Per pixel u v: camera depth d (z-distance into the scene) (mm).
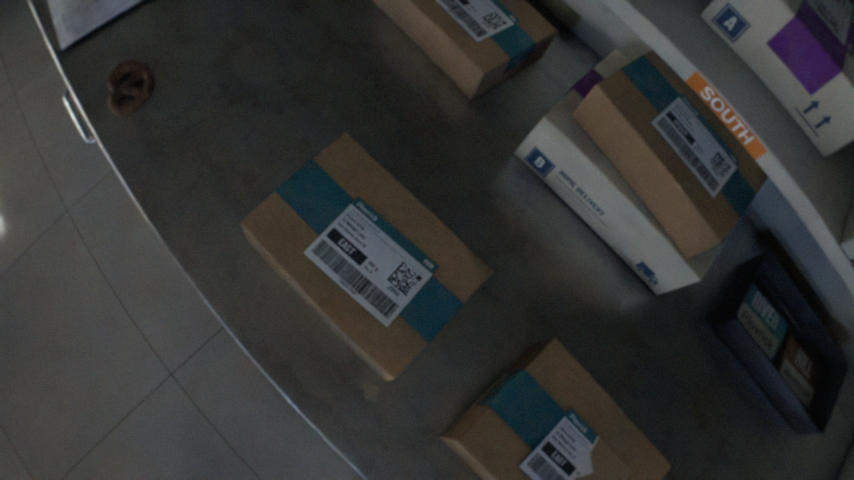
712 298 603
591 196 550
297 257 445
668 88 500
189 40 559
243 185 516
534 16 612
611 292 571
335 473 1156
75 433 1003
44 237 1147
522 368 468
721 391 562
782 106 297
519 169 597
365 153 494
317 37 599
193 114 529
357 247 460
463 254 482
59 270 1133
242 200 510
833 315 623
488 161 592
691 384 555
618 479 437
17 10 1341
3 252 1090
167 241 476
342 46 602
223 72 555
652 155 465
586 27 676
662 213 497
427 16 572
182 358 1159
